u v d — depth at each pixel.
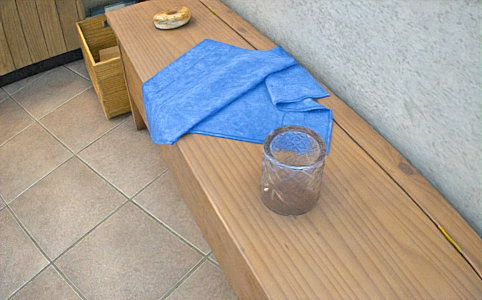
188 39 0.910
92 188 1.164
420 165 0.600
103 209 1.104
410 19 0.516
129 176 1.200
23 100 1.529
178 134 0.646
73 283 0.920
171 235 1.039
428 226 0.506
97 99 1.507
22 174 1.207
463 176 0.513
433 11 0.468
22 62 1.571
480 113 0.450
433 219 0.515
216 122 0.677
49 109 1.471
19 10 1.412
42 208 1.102
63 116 1.434
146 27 0.969
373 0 0.572
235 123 0.674
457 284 0.431
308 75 0.782
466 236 0.486
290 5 0.801
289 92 0.730
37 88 1.591
